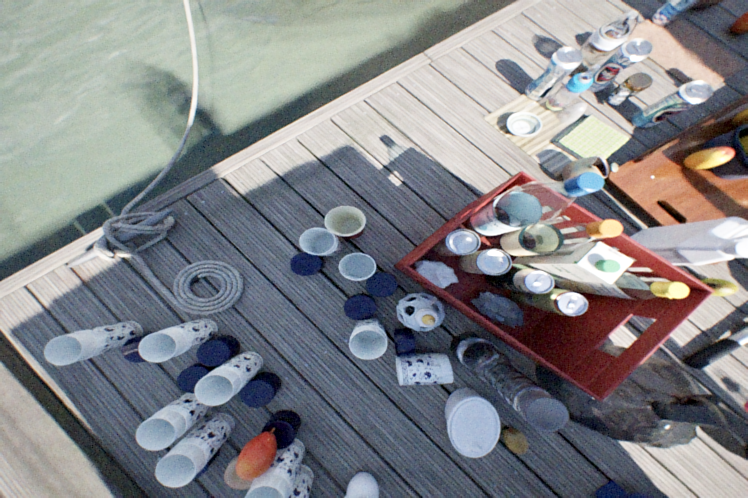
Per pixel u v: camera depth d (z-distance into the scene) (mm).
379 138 615
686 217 552
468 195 594
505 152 610
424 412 525
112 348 490
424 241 536
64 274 566
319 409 526
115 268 568
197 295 559
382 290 523
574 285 484
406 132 618
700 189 562
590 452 515
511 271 460
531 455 514
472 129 619
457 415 473
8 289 560
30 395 503
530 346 499
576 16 666
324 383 534
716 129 583
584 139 601
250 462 413
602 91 635
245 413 525
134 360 503
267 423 491
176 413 437
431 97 631
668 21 641
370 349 480
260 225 583
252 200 592
